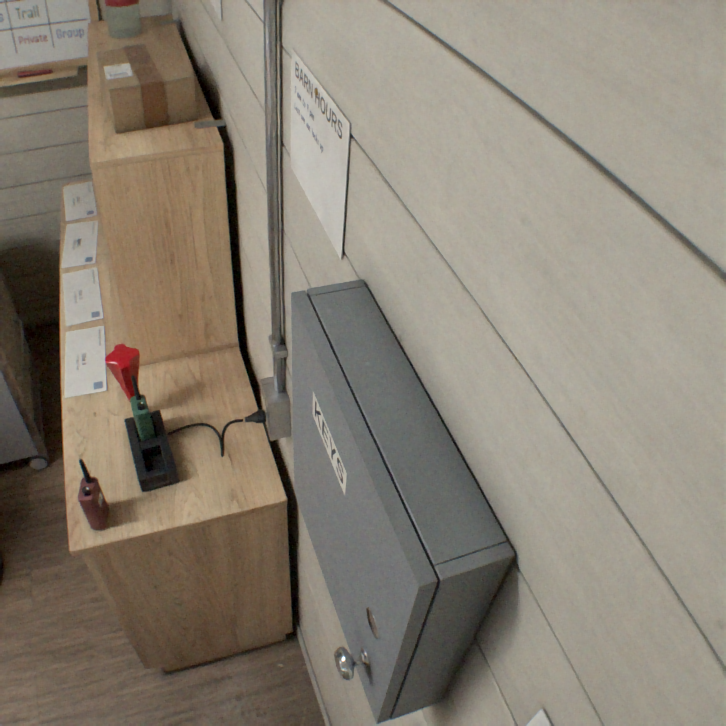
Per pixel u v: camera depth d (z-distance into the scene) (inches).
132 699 68.23
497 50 13.51
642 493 11.82
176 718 67.24
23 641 71.51
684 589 11.02
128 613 58.02
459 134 15.96
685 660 11.24
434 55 16.30
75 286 70.50
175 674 70.86
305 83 27.86
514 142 13.72
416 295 20.88
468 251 16.81
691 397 10.18
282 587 64.41
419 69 17.29
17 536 81.55
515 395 15.96
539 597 16.58
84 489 46.36
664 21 8.98
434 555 17.16
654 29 9.21
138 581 54.73
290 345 43.36
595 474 13.36
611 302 11.75
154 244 54.05
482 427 18.11
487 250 15.84
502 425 16.93
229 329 63.45
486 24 13.66
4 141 87.51
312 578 55.35
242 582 60.92
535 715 17.68
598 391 12.64
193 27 63.73
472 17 14.13
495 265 15.62
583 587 14.42
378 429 20.19
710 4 8.11
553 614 15.99
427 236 19.32
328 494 25.44
